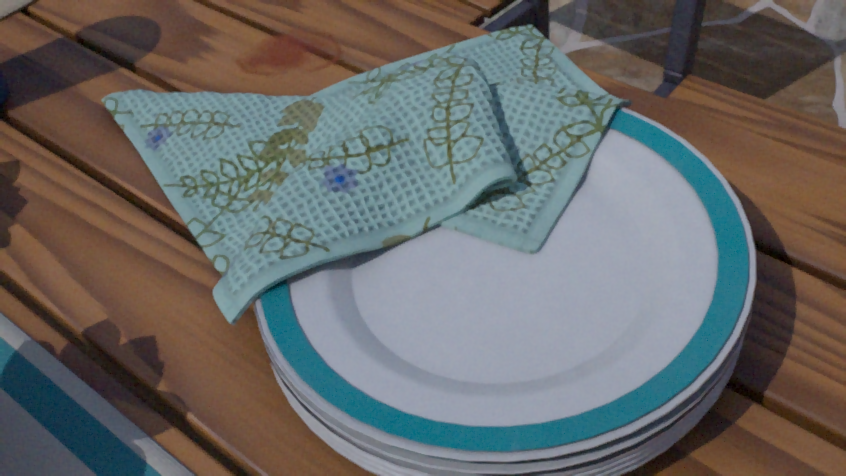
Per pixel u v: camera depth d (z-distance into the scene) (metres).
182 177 0.610
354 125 0.549
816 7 1.944
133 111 0.658
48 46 0.745
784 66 1.818
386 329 0.468
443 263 0.494
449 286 0.483
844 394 0.457
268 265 0.478
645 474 0.438
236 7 0.758
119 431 0.483
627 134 0.528
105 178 0.632
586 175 0.526
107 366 0.540
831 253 0.519
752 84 1.790
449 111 0.534
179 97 0.658
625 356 0.430
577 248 0.492
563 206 0.510
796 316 0.492
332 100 0.620
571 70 0.651
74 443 0.480
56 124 0.673
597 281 0.475
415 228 0.508
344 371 0.438
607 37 1.943
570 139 0.532
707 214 0.482
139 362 0.514
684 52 1.104
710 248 0.466
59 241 0.588
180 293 0.547
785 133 1.034
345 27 0.722
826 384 0.462
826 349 0.476
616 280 0.474
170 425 0.484
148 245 0.577
